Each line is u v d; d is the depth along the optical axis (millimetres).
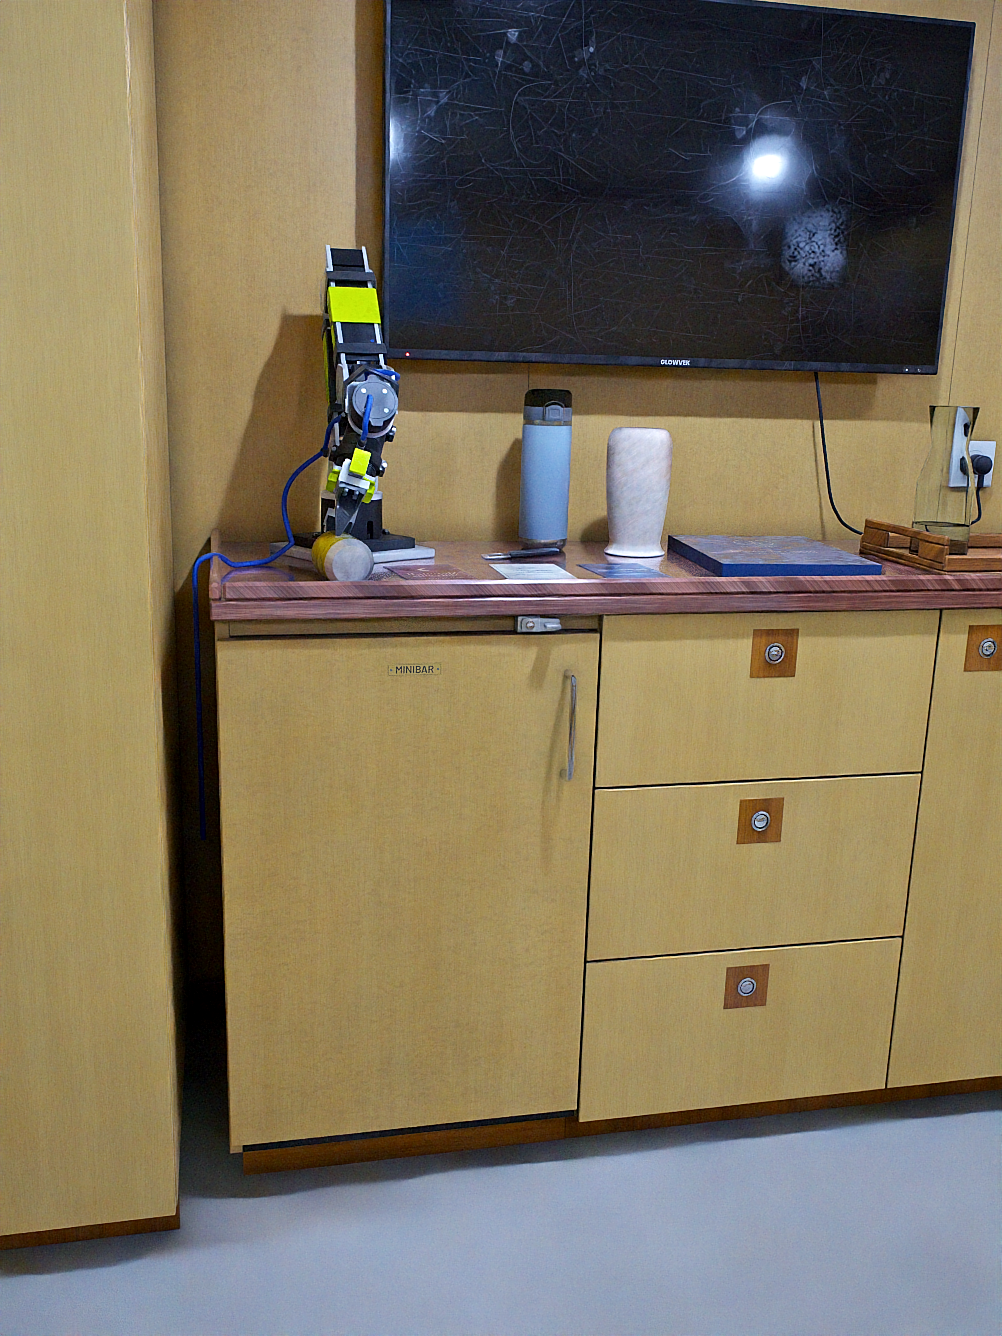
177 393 1917
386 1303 1522
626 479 1904
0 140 1231
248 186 1868
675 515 2145
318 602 1504
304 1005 1642
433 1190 1735
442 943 1664
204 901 2128
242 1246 1614
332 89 1861
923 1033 1879
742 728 1685
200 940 2144
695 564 1874
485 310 1916
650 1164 1806
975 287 2165
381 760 1582
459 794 1617
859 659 1699
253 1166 1755
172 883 1682
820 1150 1850
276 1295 1531
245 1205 1693
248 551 1881
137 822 1430
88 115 1243
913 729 1745
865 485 2210
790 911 1773
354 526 1822
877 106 1973
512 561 1854
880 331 2066
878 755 1742
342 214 1907
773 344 2031
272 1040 1644
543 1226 1668
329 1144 1773
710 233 1963
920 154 2007
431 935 1658
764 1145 1858
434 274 1886
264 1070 1652
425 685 1571
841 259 2021
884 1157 1837
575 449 2078
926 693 1735
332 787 1577
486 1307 1520
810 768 1723
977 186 2121
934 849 1802
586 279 1938
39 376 1292
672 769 1677
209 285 1890
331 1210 1688
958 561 1818
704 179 1941
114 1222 1618
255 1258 1593
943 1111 1958
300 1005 1641
